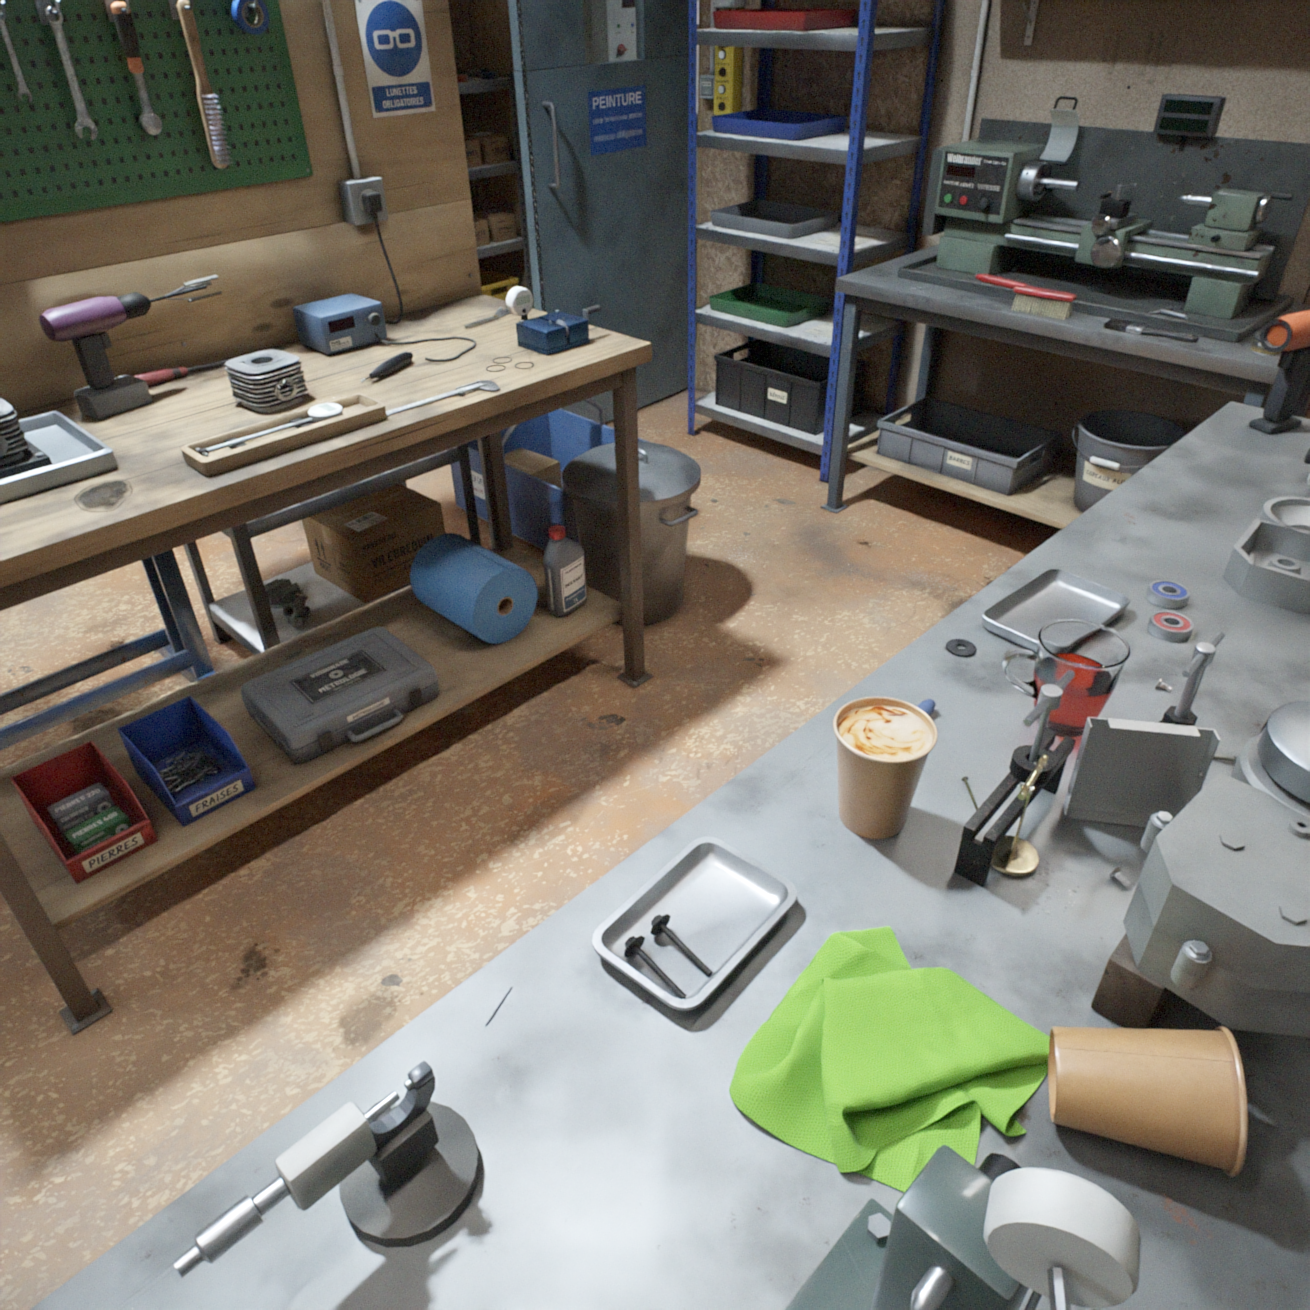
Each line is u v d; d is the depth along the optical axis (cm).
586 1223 61.8
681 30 359.5
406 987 182.2
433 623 248.2
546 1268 59.7
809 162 353.9
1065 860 86.1
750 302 375.8
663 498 254.5
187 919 196.3
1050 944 78.8
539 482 301.1
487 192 486.2
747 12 306.1
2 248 170.2
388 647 225.4
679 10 355.3
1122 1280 37.6
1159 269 258.7
